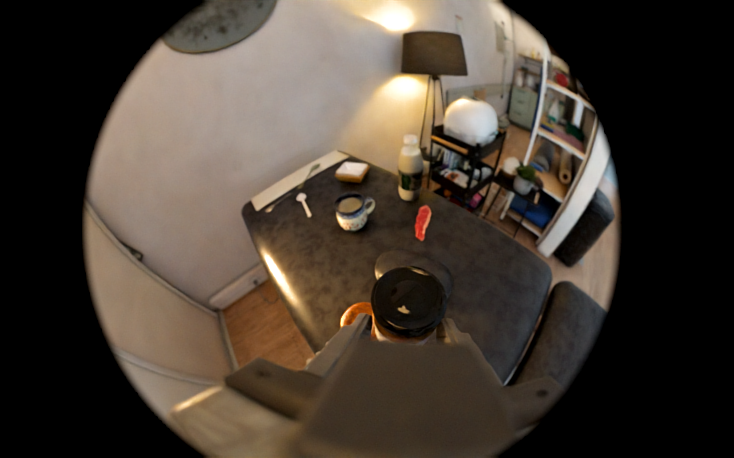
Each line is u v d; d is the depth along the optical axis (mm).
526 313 321
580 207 626
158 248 762
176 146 614
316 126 1027
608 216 435
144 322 492
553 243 919
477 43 1257
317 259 556
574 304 262
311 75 821
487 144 782
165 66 354
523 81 2059
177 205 754
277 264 576
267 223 716
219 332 1104
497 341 306
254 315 1210
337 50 794
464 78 1495
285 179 915
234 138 791
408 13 779
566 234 793
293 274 538
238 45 519
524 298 345
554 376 178
